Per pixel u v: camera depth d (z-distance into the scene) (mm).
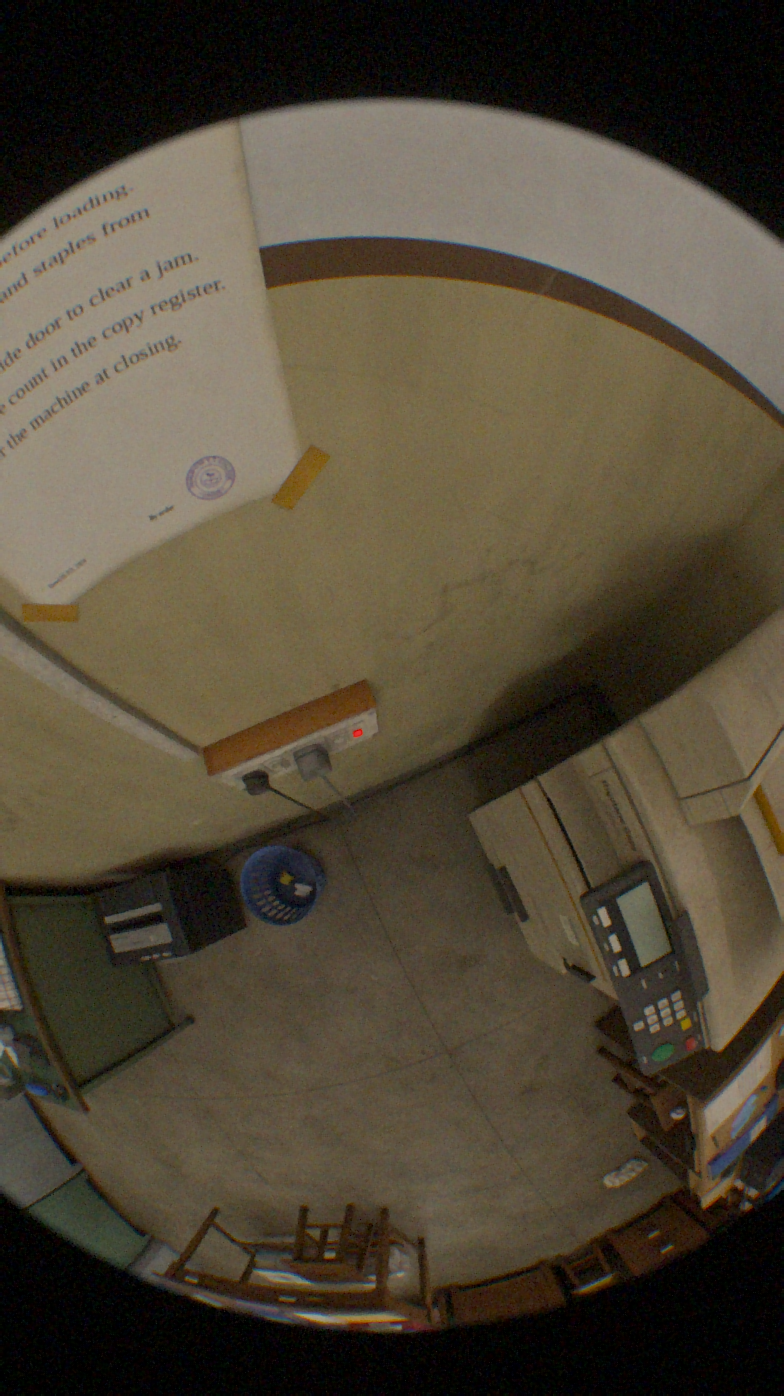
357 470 196
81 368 59
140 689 281
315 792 923
